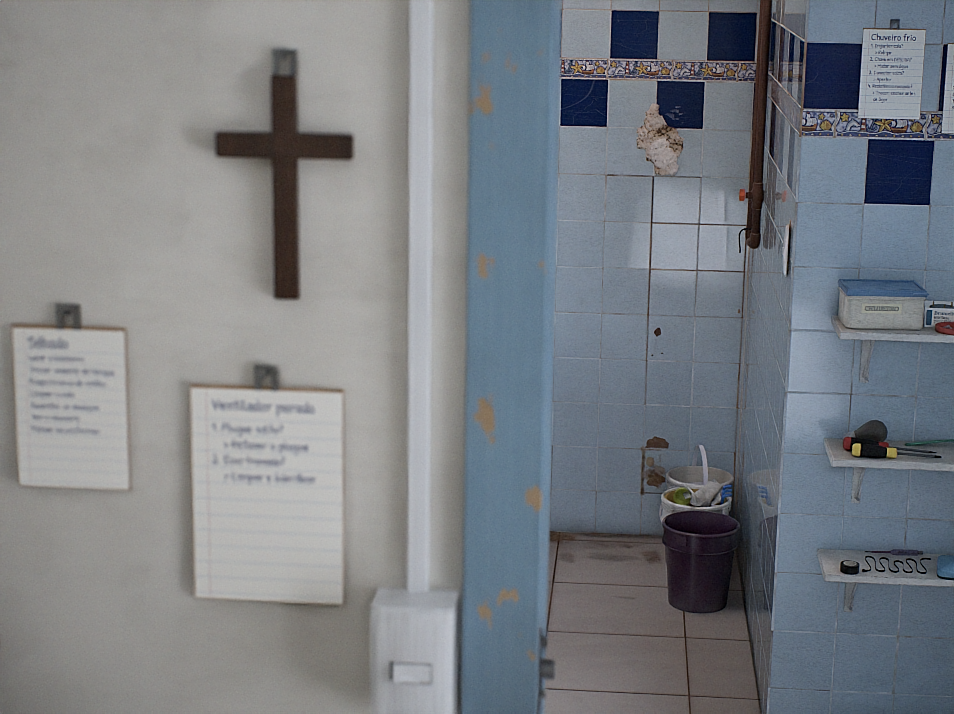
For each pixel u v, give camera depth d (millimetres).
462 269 1549
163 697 1671
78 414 1606
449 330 1563
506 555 1594
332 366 1580
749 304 5598
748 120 5592
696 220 5680
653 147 5633
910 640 4329
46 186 1566
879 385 4189
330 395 1581
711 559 5208
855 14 3995
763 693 4572
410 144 1516
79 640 1665
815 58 4026
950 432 4199
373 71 1516
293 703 1660
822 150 4073
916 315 3997
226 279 1570
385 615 1575
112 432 1606
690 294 5737
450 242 1544
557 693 4698
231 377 1591
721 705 4638
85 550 1643
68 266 1581
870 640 4338
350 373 1580
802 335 4177
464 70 1508
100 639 1663
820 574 4311
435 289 1555
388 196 1540
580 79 5609
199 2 1515
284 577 1623
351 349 1575
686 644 5035
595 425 5869
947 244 4097
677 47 5559
